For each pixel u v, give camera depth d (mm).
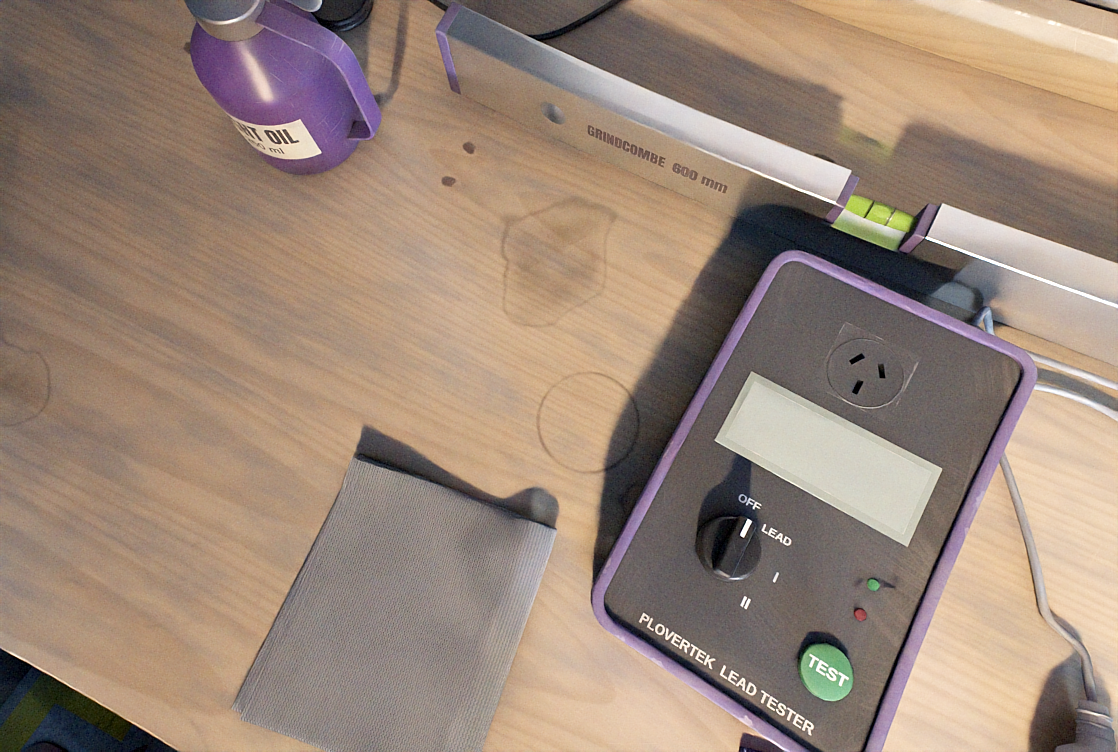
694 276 467
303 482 437
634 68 512
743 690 346
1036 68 484
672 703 398
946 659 402
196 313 469
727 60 511
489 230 481
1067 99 492
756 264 468
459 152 498
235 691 407
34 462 445
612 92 443
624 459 435
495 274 472
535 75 448
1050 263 404
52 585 426
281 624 412
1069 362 445
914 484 369
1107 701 396
